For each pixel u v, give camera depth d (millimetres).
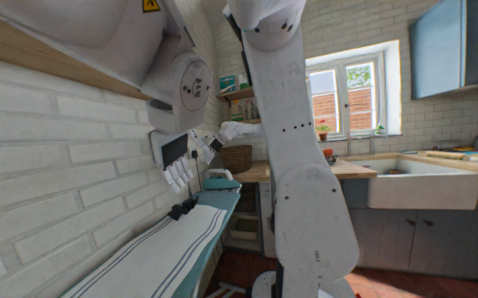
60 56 212
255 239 1103
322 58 1151
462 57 625
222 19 1309
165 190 590
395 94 1002
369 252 717
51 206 245
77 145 299
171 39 118
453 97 847
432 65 767
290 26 143
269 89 213
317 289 252
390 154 949
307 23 1103
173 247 332
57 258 242
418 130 949
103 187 348
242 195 1287
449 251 578
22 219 207
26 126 221
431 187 565
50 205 244
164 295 211
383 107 1120
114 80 327
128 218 408
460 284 595
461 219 546
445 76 709
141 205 463
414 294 601
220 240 1120
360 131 1237
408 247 643
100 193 338
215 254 994
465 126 841
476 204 525
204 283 794
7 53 181
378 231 686
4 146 196
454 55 655
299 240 192
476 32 582
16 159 207
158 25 89
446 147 899
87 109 323
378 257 703
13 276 189
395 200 629
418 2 825
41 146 239
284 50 179
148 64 102
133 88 392
